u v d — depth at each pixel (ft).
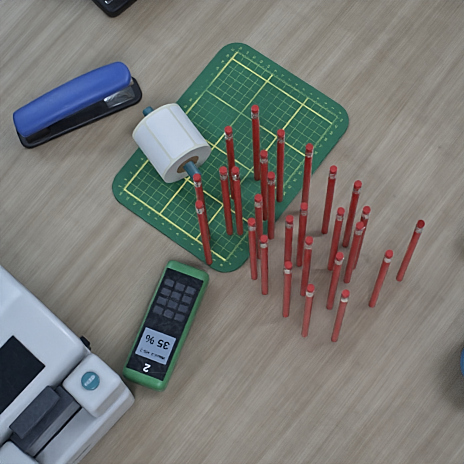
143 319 3.978
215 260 4.102
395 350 4.002
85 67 4.354
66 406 3.599
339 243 4.124
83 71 4.349
